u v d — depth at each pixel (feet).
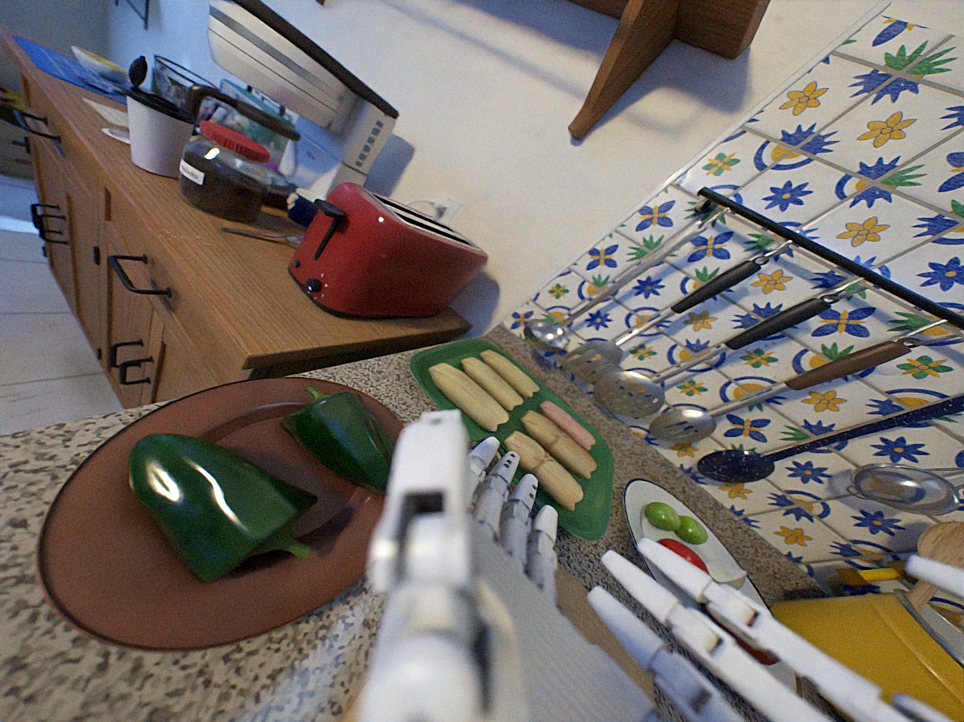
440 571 0.167
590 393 1.800
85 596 0.378
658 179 1.441
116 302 1.963
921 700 0.880
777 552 1.443
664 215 1.446
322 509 0.629
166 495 0.452
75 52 1.964
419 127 2.061
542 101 1.634
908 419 1.039
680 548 1.032
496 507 0.462
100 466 0.479
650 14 1.121
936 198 1.043
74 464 0.499
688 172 1.369
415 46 1.957
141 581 0.412
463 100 1.862
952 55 0.974
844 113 1.109
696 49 1.286
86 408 2.559
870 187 1.112
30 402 2.398
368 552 0.586
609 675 0.259
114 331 2.165
